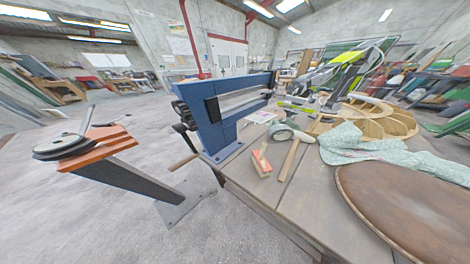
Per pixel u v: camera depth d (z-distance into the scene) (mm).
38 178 1188
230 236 747
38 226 820
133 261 660
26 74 3172
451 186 257
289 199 290
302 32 7538
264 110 868
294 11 6376
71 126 2276
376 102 703
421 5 4834
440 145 1497
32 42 4924
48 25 4231
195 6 3931
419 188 257
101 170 407
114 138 433
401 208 221
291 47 8393
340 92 545
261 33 6984
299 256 662
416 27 5191
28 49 4932
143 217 854
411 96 2915
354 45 6422
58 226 817
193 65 4856
